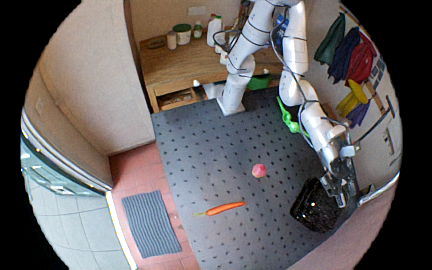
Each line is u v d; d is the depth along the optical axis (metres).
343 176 0.344
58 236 1.099
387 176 0.858
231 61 0.653
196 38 1.257
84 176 1.067
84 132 1.116
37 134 0.483
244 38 0.508
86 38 0.533
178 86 1.151
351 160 0.363
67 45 0.477
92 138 1.227
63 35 0.390
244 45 0.535
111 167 1.631
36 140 0.491
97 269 1.080
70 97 0.784
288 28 0.357
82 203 1.412
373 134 1.086
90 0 0.313
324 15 1.070
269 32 0.440
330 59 1.230
